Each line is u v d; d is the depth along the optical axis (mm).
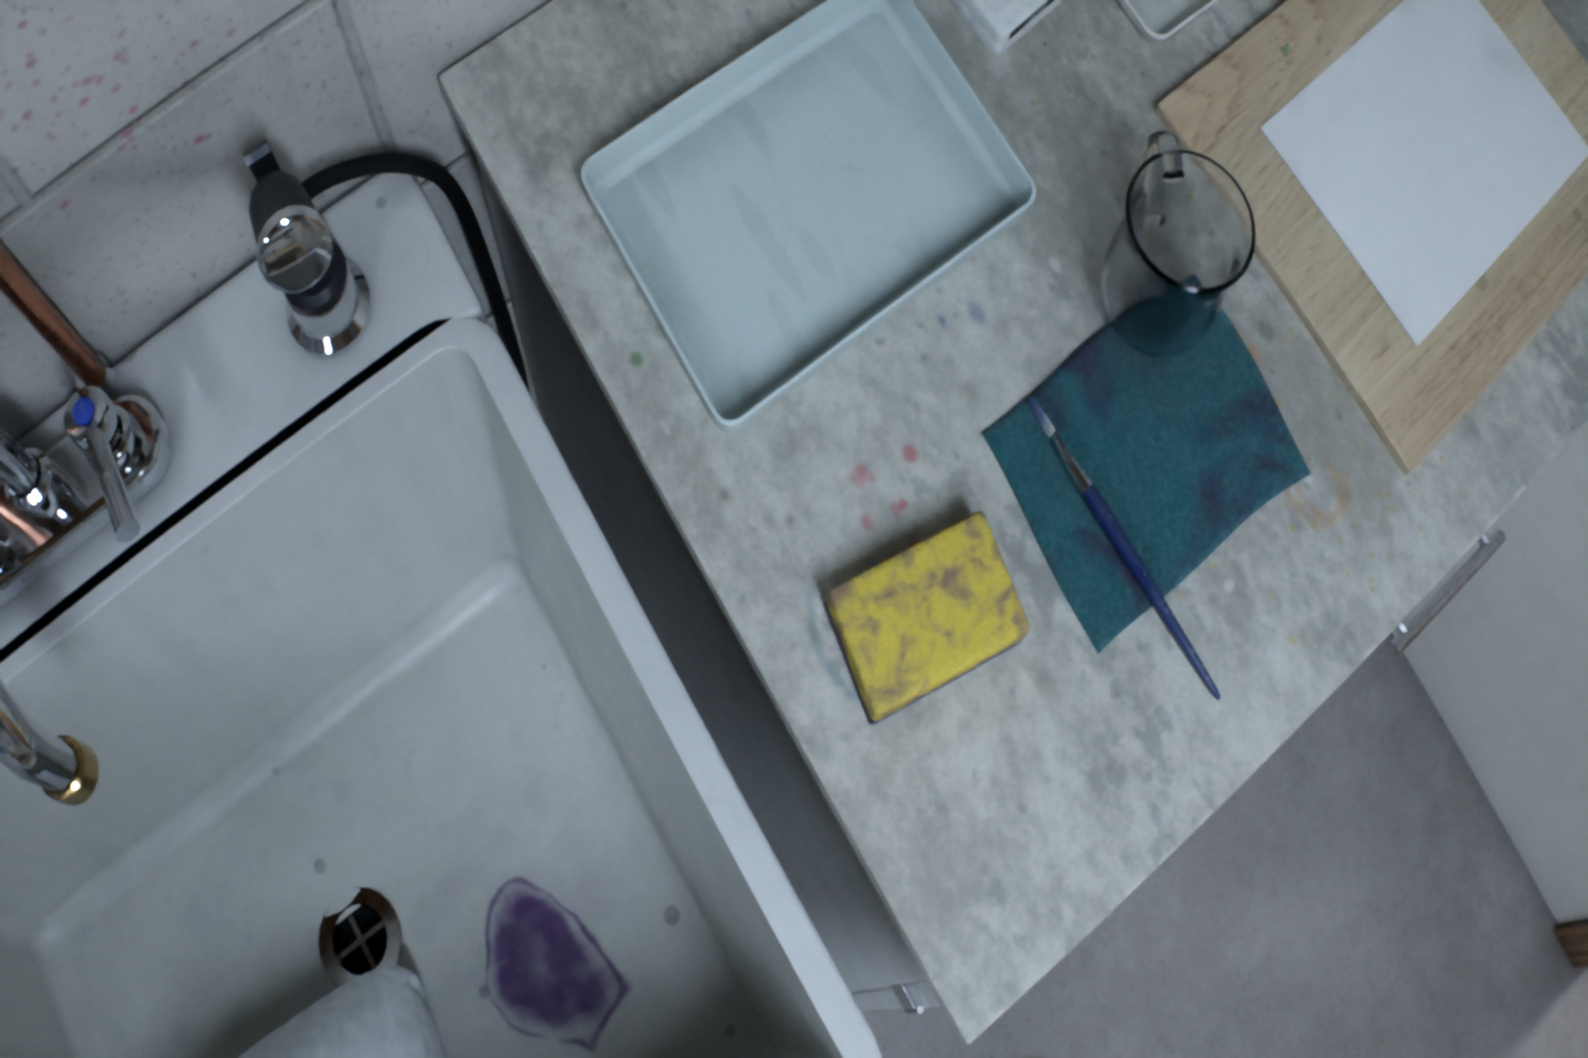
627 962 1017
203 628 843
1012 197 803
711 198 791
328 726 1045
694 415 758
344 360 795
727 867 778
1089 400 774
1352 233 809
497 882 1026
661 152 797
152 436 751
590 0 826
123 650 795
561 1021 1002
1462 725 1656
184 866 1009
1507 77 855
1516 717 1542
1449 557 767
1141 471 765
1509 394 800
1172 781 721
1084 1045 1556
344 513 863
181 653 846
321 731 1043
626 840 1041
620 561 1246
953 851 704
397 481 880
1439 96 845
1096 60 840
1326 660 745
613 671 847
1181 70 843
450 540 994
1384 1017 1585
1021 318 787
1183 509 761
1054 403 772
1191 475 767
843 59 822
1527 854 1634
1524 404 799
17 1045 876
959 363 777
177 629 822
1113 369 781
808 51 822
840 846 834
